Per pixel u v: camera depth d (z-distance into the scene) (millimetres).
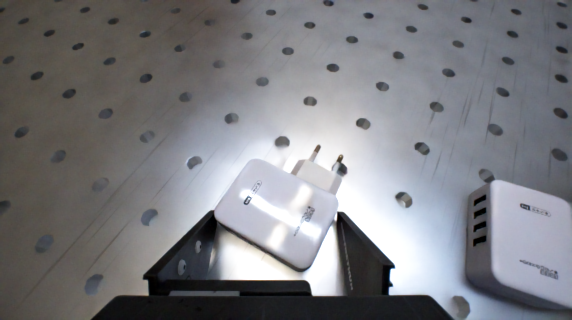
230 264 158
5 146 201
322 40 261
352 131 206
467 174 187
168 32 269
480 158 194
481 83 232
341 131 206
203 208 176
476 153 196
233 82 233
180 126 209
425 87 230
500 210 149
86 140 203
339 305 70
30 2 301
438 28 271
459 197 179
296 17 281
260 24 275
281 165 192
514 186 157
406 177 186
